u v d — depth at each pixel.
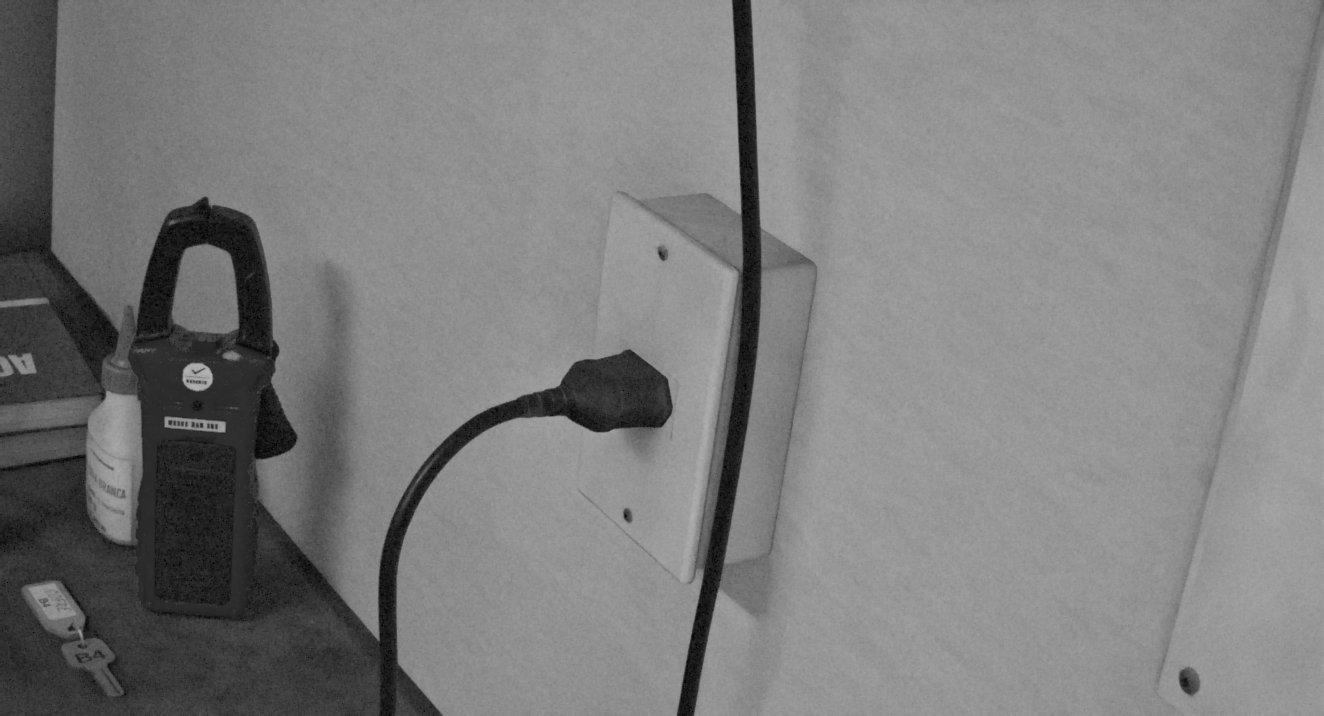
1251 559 0.579
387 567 0.728
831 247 0.729
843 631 0.749
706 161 0.785
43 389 1.186
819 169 0.729
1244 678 0.586
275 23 1.096
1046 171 0.635
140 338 1.013
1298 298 0.554
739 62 0.691
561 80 0.863
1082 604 0.645
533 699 0.948
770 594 0.784
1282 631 0.572
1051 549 0.654
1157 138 0.595
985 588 0.682
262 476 1.183
